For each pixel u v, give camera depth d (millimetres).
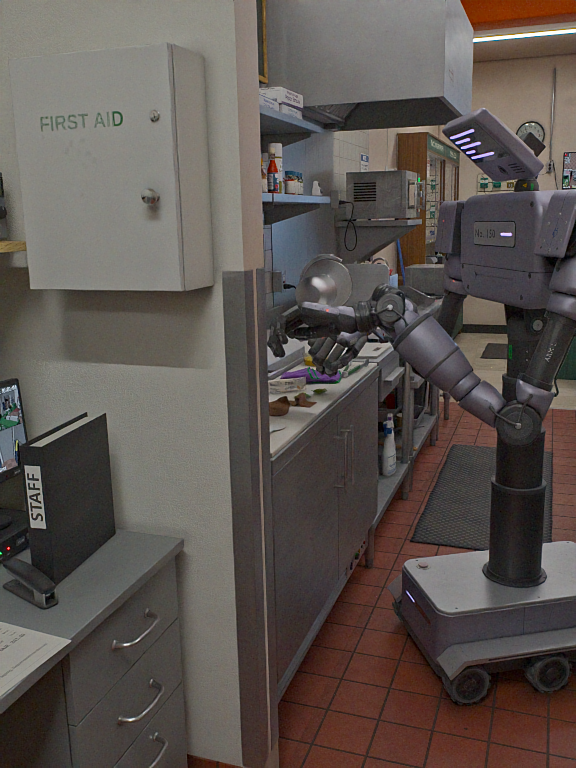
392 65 3430
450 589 2385
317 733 2147
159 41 1524
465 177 8850
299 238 4206
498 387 6324
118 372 1724
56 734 1402
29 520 1481
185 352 1656
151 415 1720
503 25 5719
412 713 2224
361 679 2392
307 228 4333
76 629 1343
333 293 3476
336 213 4906
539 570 2426
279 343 2101
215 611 1777
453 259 2578
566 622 2339
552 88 8349
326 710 2246
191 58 1450
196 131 1486
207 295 1609
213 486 1706
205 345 1636
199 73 1485
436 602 2307
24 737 1431
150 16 1519
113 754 1511
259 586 1751
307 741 2115
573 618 2342
